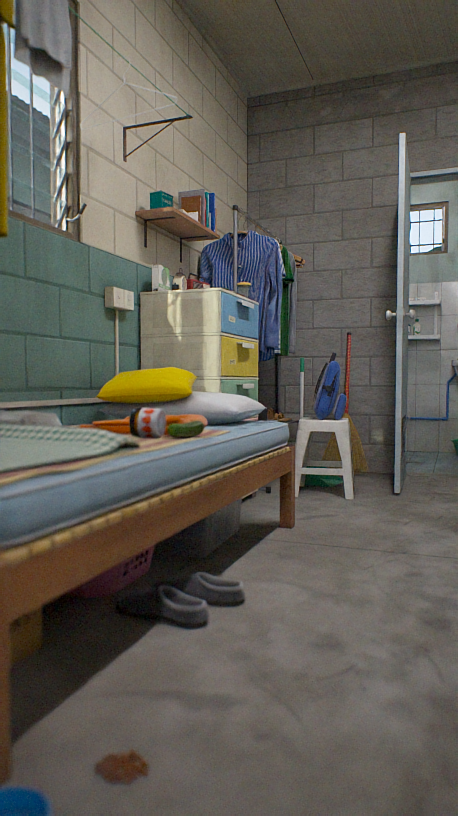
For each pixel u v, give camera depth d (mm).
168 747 1028
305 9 3316
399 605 1679
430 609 1650
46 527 1032
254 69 3954
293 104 4168
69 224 2425
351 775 955
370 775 955
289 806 885
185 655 1373
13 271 2069
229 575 1938
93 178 2511
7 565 939
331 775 955
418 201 5269
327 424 3226
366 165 4011
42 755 1006
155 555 2160
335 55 3784
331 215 4110
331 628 1523
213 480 1718
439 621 1568
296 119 4164
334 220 4104
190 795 909
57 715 1126
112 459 1298
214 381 2749
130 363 2822
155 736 1060
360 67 3929
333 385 3231
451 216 5179
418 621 1568
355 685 1238
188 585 1681
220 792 915
